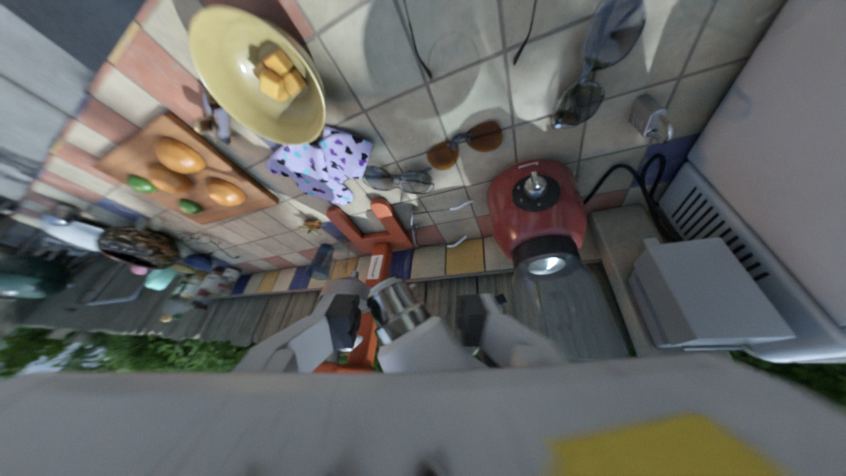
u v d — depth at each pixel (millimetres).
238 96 279
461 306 97
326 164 397
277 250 751
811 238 201
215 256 839
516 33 238
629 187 414
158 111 339
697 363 55
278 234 659
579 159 372
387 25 240
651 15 214
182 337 996
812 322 208
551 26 230
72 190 533
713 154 288
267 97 301
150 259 651
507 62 263
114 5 833
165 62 278
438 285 610
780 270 233
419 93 302
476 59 262
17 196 2078
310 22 241
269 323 795
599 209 472
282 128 315
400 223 550
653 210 328
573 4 214
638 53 242
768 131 221
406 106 318
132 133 377
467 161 394
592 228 481
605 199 445
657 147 338
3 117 1299
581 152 360
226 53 247
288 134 315
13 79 1094
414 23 237
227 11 191
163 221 638
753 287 233
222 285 867
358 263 729
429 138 361
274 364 58
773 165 222
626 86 272
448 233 593
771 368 1679
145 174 442
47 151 1532
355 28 243
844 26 159
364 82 293
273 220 594
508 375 51
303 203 524
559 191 317
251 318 853
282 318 782
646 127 272
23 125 1345
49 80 1094
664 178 388
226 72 259
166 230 686
